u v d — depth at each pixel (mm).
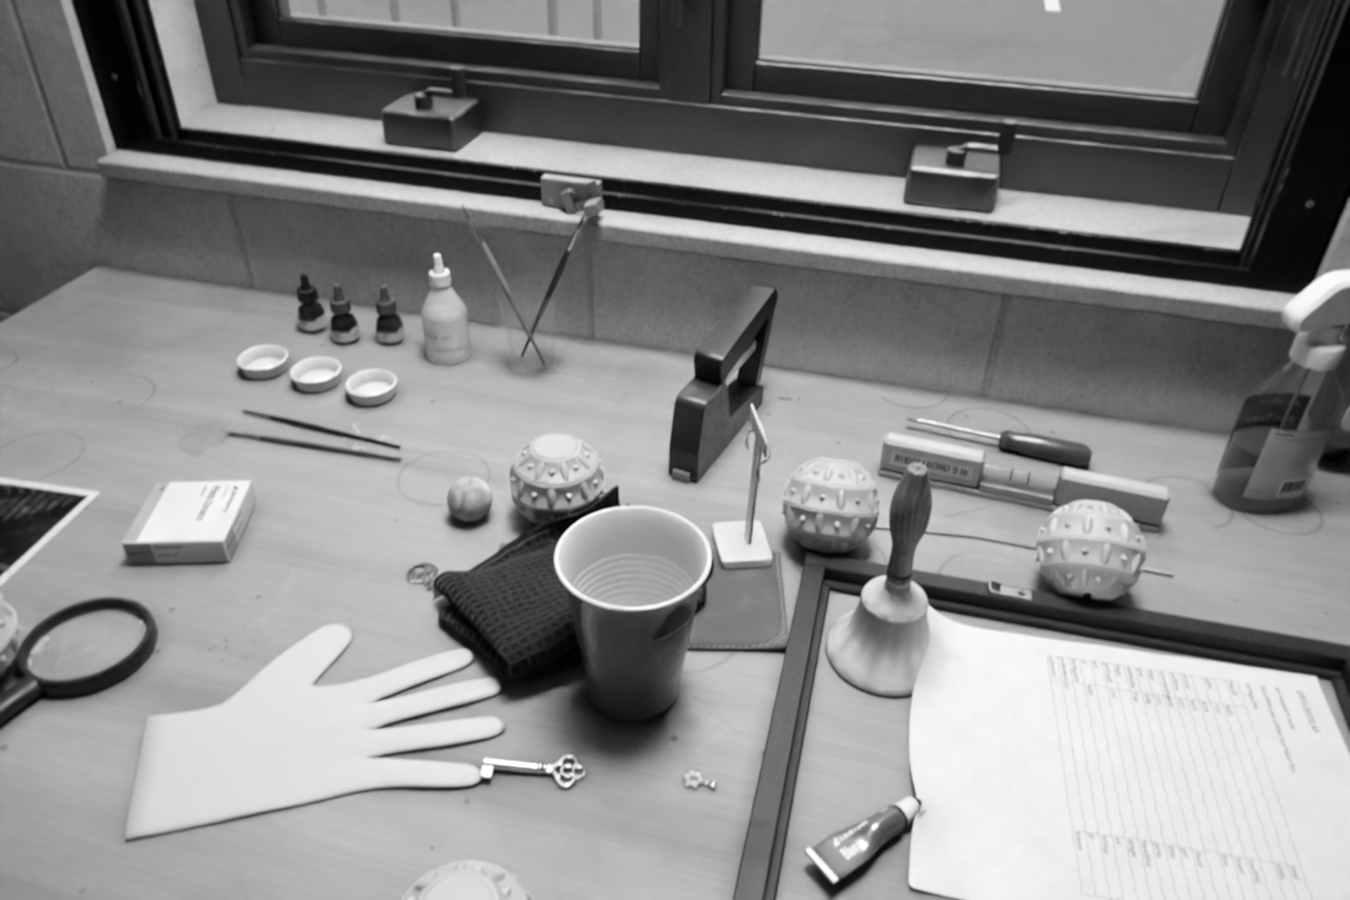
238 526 796
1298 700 688
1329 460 923
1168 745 655
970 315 956
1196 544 822
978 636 729
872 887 571
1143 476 897
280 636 718
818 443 928
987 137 1048
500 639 670
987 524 837
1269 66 949
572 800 614
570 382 1005
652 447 917
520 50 1154
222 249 1138
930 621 712
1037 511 853
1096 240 939
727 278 999
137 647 689
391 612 740
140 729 650
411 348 1053
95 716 657
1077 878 577
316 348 1049
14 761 628
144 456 889
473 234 1045
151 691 675
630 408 969
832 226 955
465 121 1135
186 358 1027
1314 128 808
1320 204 837
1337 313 761
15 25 1045
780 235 963
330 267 1114
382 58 1185
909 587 675
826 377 1023
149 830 588
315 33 1205
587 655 633
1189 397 946
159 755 629
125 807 603
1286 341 895
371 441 911
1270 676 705
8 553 782
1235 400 936
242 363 1001
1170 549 816
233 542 785
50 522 813
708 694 683
